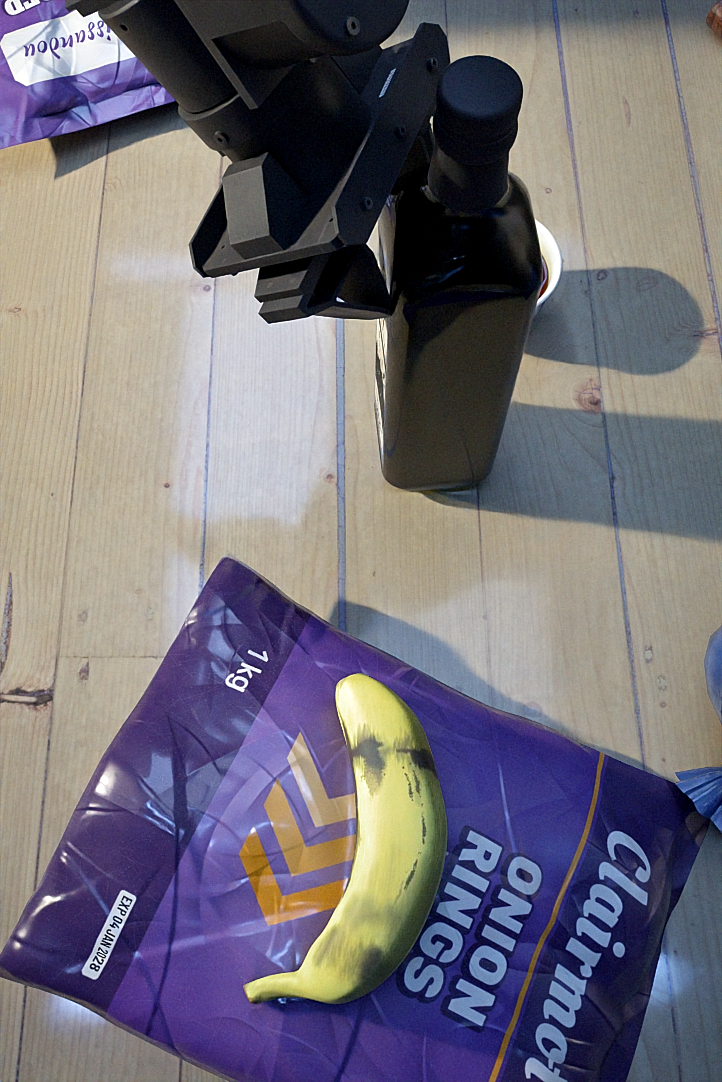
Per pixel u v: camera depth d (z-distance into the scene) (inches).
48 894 19.05
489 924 19.35
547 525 24.75
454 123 15.02
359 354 26.51
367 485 25.13
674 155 28.99
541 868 19.96
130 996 18.62
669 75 30.11
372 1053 18.52
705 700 23.16
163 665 20.65
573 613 23.92
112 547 24.50
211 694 20.17
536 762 20.90
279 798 19.25
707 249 27.78
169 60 14.96
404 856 17.73
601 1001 19.84
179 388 26.12
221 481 25.16
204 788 19.08
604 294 27.23
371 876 17.74
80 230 27.96
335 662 20.95
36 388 26.11
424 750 18.84
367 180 15.72
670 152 29.03
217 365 26.38
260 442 25.56
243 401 25.99
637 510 24.90
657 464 25.36
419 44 16.49
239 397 26.03
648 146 29.11
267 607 21.28
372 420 25.80
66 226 28.00
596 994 19.78
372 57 17.53
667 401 26.03
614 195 28.45
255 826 18.98
